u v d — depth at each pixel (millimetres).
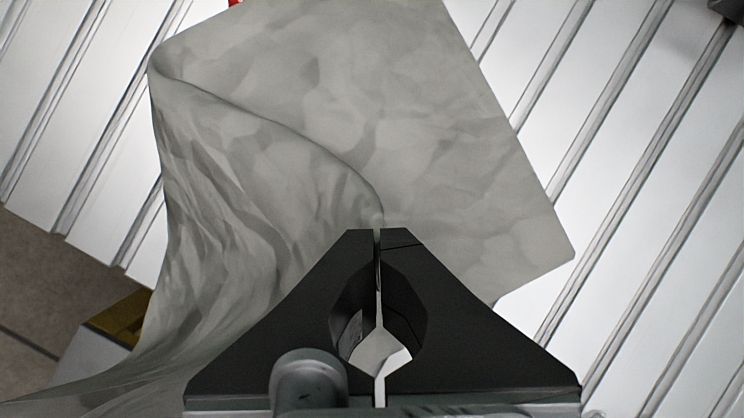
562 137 380
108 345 621
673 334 391
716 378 394
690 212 397
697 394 394
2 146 375
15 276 1088
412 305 166
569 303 390
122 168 377
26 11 369
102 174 377
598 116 389
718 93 379
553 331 391
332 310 156
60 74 377
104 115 374
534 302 388
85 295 1093
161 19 370
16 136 375
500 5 384
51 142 375
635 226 385
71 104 374
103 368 622
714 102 379
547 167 381
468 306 154
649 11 375
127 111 386
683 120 380
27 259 1086
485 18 373
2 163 376
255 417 125
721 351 392
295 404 110
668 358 392
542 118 379
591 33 375
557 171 393
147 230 381
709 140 381
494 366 132
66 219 391
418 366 134
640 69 377
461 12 373
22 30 370
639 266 387
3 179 379
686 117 380
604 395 393
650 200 384
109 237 380
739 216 385
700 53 377
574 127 379
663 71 377
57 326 1097
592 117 391
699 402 395
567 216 384
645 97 378
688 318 390
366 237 192
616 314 389
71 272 1089
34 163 376
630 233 385
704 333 391
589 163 381
